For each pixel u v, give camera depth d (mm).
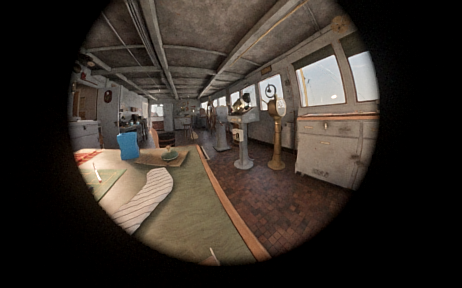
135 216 57
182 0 576
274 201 619
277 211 495
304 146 883
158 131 5129
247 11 785
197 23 946
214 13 816
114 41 719
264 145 2311
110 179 107
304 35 993
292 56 1444
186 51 1543
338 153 499
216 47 1539
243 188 909
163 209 90
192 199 125
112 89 1474
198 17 849
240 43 1372
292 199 569
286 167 1155
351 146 394
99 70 1073
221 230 68
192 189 153
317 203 401
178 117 5713
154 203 93
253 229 381
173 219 77
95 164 129
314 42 937
